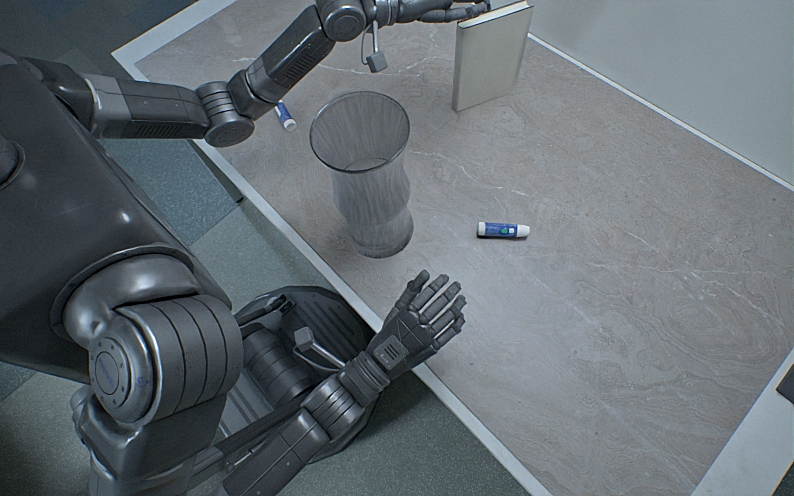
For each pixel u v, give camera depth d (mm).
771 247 802
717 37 783
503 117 974
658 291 781
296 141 984
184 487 421
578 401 711
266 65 730
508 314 781
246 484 534
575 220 853
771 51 736
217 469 946
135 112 645
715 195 856
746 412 688
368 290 819
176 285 388
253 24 1166
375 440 1395
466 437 1382
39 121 414
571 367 735
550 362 741
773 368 713
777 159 846
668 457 669
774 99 781
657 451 673
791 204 837
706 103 876
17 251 348
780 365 714
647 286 786
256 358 1165
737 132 869
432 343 594
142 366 326
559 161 914
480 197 889
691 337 743
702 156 896
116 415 343
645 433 685
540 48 1058
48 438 1465
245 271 1684
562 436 691
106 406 348
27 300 341
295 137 989
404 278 824
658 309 767
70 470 1417
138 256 383
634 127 939
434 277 821
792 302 757
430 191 903
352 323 1308
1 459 1446
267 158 969
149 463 357
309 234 879
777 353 723
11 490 1403
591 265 810
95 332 353
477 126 968
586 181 889
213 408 394
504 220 863
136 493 378
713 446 671
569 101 981
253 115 797
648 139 923
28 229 357
